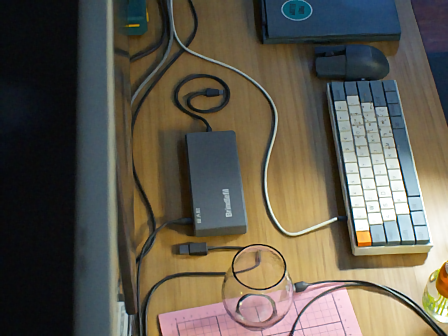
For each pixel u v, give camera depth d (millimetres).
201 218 1268
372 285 1230
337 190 1326
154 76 1457
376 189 1297
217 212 1274
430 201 1315
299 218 1297
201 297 1222
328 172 1345
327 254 1262
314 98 1430
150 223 1292
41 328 420
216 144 1345
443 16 2610
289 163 1355
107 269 449
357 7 1521
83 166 481
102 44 539
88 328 430
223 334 1187
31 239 448
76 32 532
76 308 427
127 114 1088
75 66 517
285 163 1355
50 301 428
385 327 1197
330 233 1282
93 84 520
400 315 1207
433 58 2504
